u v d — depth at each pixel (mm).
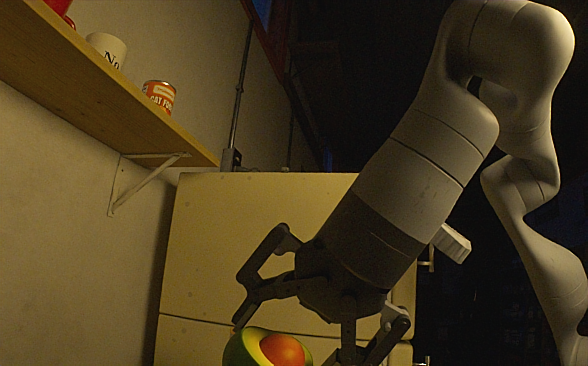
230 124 1414
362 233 237
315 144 3142
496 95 287
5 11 315
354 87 4360
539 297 492
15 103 499
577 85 3539
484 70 237
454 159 222
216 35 1256
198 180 887
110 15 711
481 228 8543
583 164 3012
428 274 8528
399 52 3586
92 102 536
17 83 476
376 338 283
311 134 2948
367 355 273
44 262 564
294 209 805
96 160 705
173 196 1014
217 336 753
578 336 531
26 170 529
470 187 7818
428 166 225
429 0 2810
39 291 547
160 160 806
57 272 593
